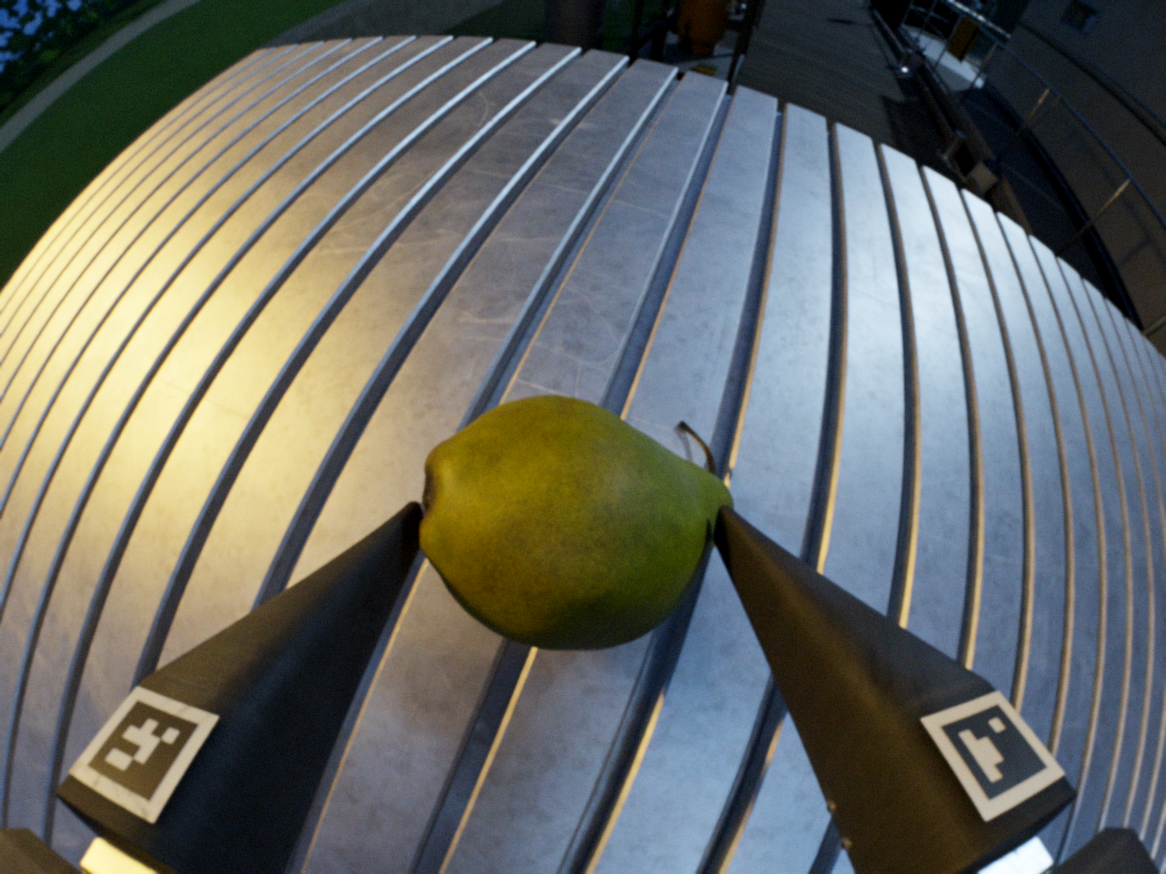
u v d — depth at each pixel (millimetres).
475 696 126
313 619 61
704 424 166
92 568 127
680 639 137
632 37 1525
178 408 158
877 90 2120
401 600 148
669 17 2103
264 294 185
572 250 213
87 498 143
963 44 2092
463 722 123
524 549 85
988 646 133
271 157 232
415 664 129
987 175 1789
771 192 245
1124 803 87
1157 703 108
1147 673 120
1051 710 118
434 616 135
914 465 167
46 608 120
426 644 132
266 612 59
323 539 142
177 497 143
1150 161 1034
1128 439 182
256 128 252
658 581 91
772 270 200
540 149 231
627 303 186
